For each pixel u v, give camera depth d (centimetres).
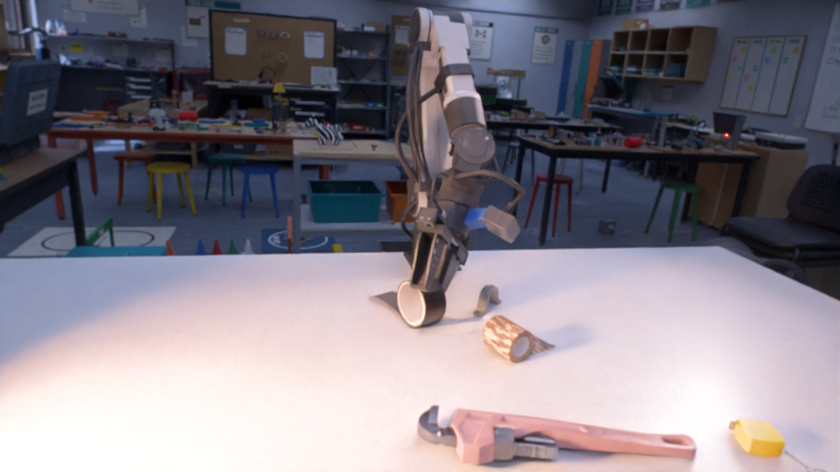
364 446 50.2
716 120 478.1
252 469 46.4
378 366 63.6
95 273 83.0
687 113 708.7
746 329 80.0
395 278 89.6
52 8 740.7
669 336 76.2
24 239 339.1
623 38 820.7
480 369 64.5
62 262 86.2
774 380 66.5
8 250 319.9
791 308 88.9
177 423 51.4
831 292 297.6
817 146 531.7
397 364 64.3
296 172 242.5
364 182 289.0
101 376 57.7
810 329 81.5
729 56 639.1
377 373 62.2
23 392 54.0
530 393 60.4
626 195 592.1
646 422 56.7
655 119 679.9
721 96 649.6
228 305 75.9
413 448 50.5
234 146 584.4
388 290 84.8
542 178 421.1
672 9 733.1
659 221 493.5
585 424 52.9
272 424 52.3
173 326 69.1
